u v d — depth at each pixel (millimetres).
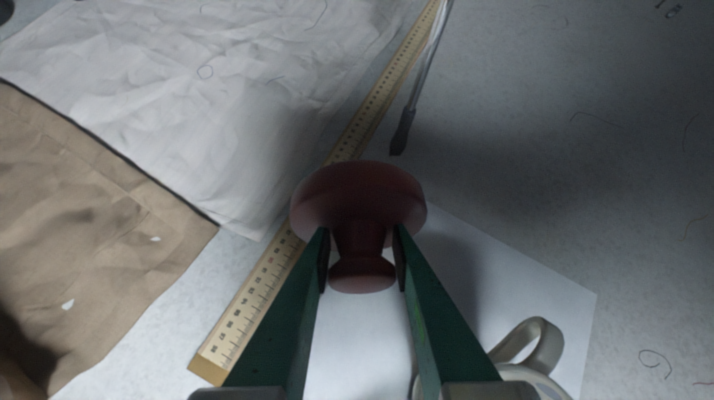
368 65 375
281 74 355
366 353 233
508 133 348
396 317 247
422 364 82
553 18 460
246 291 238
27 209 252
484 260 276
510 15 453
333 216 125
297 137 316
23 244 243
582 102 383
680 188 336
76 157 282
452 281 265
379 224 130
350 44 389
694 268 294
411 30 401
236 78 346
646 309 271
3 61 324
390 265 119
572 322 259
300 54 373
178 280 245
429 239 280
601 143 355
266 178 292
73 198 263
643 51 443
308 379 222
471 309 256
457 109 358
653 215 317
